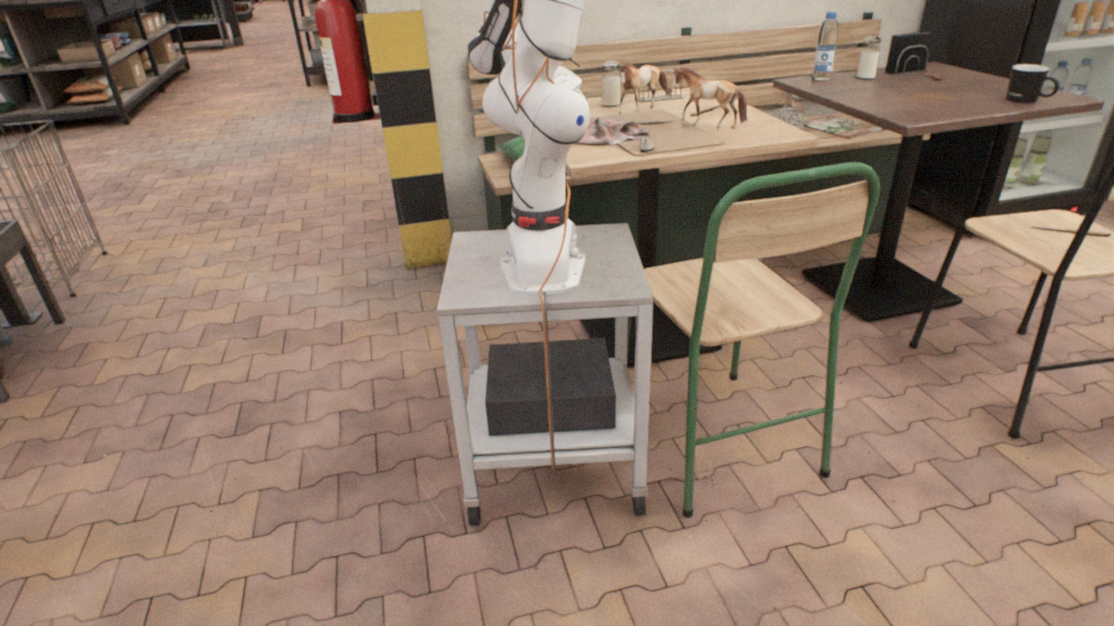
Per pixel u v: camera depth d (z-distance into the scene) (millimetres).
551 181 1362
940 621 1380
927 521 1603
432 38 2522
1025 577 1461
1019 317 2357
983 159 2766
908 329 2320
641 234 2164
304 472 1833
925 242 2899
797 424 1920
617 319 1781
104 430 2024
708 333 1510
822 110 3086
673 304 1627
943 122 1859
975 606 1406
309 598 1489
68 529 1691
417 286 2740
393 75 2490
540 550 1576
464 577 1520
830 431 1679
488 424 1579
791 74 2920
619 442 1561
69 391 2205
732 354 2063
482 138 2751
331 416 2037
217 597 1501
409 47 2458
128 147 4710
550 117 1243
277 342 2414
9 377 2290
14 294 2552
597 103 2199
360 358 2303
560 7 1235
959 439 1840
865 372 2118
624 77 1973
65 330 2549
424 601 1470
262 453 1906
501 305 1344
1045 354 2162
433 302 2620
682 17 2721
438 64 2571
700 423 1941
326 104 5596
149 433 2003
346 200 3628
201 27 8611
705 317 1570
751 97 2920
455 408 1467
